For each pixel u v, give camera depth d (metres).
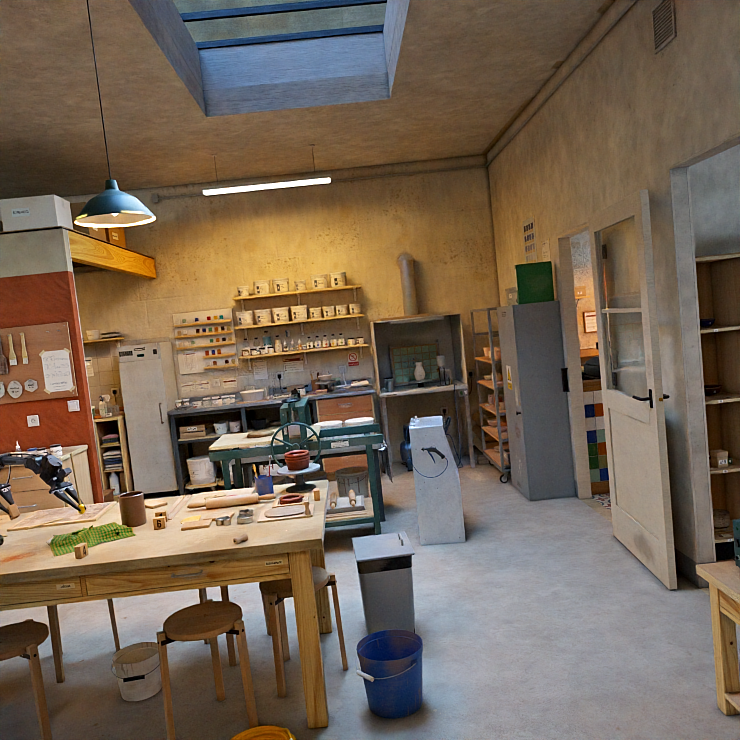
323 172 7.409
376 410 7.607
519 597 3.774
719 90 2.977
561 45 4.498
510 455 6.122
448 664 3.134
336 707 2.877
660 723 2.544
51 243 5.014
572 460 5.576
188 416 7.552
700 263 4.166
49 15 3.390
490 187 7.427
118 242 6.517
